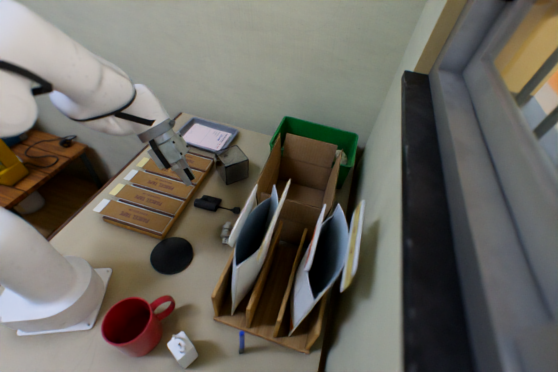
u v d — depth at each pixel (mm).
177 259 667
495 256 249
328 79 869
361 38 763
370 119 921
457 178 325
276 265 675
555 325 176
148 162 853
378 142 747
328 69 847
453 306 245
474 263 250
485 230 268
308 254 462
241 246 578
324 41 796
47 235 1439
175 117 1064
